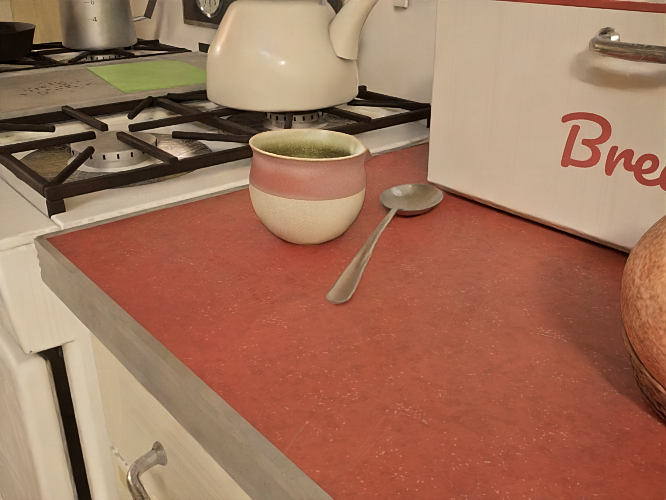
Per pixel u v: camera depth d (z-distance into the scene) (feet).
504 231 1.870
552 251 1.750
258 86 2.681
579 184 1.709
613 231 1.671
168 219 1.964
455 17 1.870
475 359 1.305
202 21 4.338
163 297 1.538
